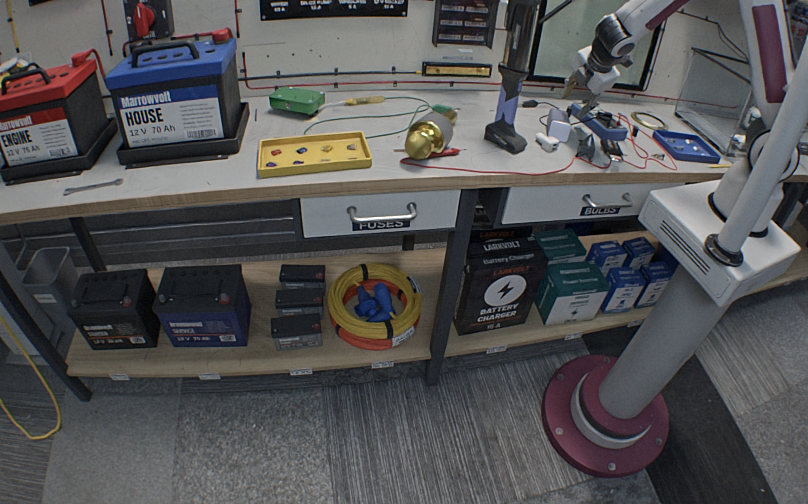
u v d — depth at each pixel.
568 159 0.945
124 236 1.633
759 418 1.304
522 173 0.876
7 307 0.859
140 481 1.034
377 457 1.221
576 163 0.935
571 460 1.204
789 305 1.802
